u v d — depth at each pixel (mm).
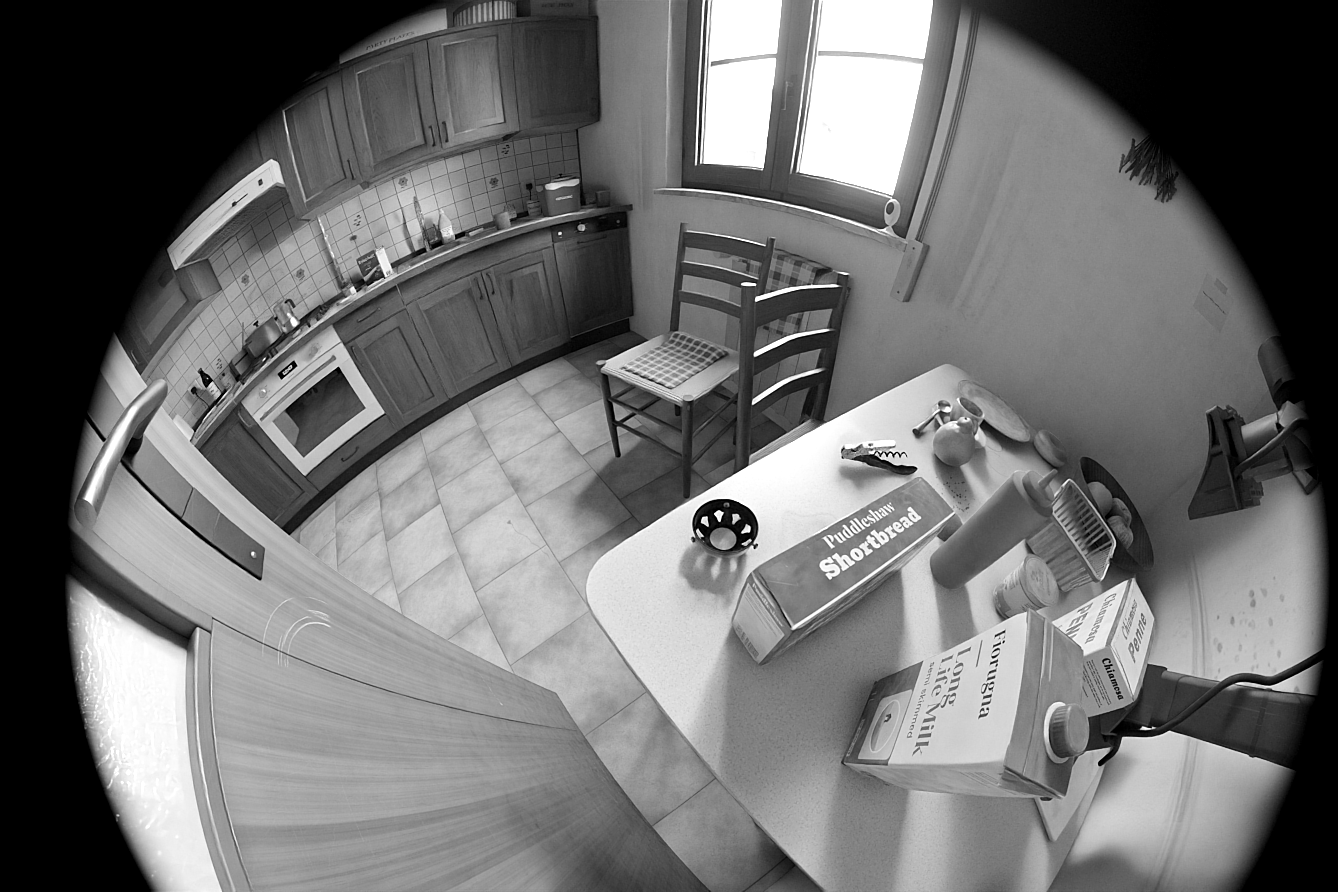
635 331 2022
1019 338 566
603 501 1343
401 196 731
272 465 915
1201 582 203
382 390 1204
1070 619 217
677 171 972
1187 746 121
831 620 334
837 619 339
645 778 903
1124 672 122
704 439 1522
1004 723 119
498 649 1054
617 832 584
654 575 355
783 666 316
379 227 790
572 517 1303
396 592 1124
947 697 177
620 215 1277
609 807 664
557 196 1031
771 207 797
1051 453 485
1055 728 103
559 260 1325
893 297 756
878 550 249
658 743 952
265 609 141
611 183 1184
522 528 1275
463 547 1227
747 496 406
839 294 629
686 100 626
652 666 312
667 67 447
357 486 1389
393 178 610
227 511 116
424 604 1109
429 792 228
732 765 274
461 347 1365
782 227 871
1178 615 243
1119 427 441
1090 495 374
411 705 291
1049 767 100
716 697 301
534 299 1427
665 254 1360
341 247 712
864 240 716
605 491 1366
